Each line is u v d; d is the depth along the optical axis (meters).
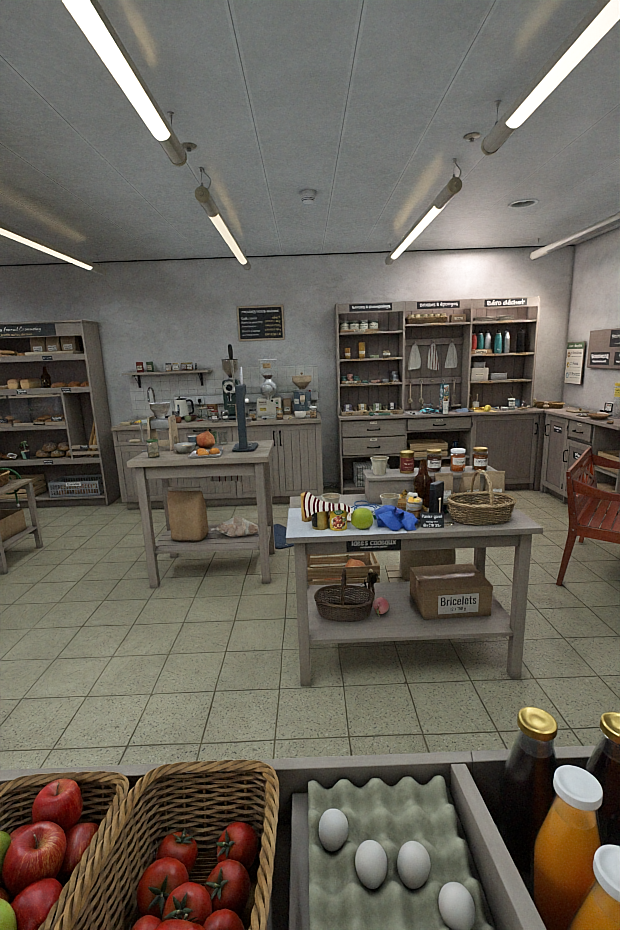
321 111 2.038
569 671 2.220
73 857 0.650
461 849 0.631
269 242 4.305
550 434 4.788
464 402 5.090
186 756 1.822
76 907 0.502
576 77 1.852
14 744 1.911
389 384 4.949
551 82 1.564
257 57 1.657
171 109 1.977
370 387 5.170
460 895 0.554
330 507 2.020
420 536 1.988
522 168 2.765
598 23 1.296
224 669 2.326
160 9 1.415
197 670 2.326
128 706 2.099
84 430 5.236
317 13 1.455
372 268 4.918
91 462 4.973
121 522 4.540
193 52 1.617
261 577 3.290
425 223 3.210
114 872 0.600
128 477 4.785
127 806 0.652
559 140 2.409
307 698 2.108
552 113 2.129
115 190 2.875
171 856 0.661
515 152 2.536
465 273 4.941
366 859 0.601
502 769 0.755
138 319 5.005
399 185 2.969
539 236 4.458
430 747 1.822
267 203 3.220
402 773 0.755
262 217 3.535
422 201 3.300
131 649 2.517
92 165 2.503
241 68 1.716
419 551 2.805
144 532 3.096
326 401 5.233
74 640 2.619
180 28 1.499
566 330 5.090
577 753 0.759
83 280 4.908
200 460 2.961
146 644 2.557
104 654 2.482
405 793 0.726
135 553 3.787
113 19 1.449
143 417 5.246
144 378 5.148
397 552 3.621
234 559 3.603
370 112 2.061
